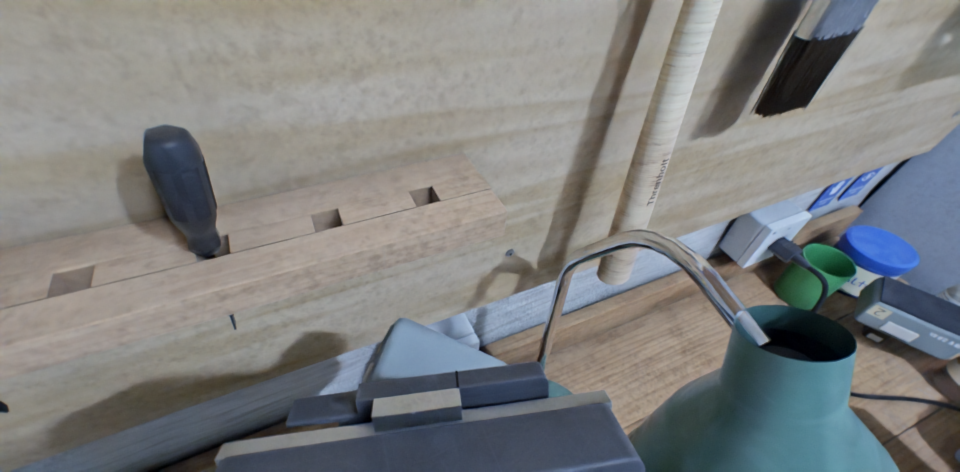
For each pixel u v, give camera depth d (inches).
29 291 7.40
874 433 23.23
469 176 10.33
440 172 10.37
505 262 15.38
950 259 29.99
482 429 4.14
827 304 29.20
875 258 27.49
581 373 24.59
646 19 10.55
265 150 8.75
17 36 6.19
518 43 9.51
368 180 10.00
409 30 8.31
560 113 11.50
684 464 8.81
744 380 8.06
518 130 11.29
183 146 6.60
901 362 26.40
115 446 15.53
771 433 7.86
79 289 8.11
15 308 7.16
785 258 24.13
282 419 19.39
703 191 18.07
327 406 4.57
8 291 7.38
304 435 4.23
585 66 10.76
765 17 12.32
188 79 7.33
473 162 11.40
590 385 24.11
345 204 9.39
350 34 7.91
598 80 11.26
